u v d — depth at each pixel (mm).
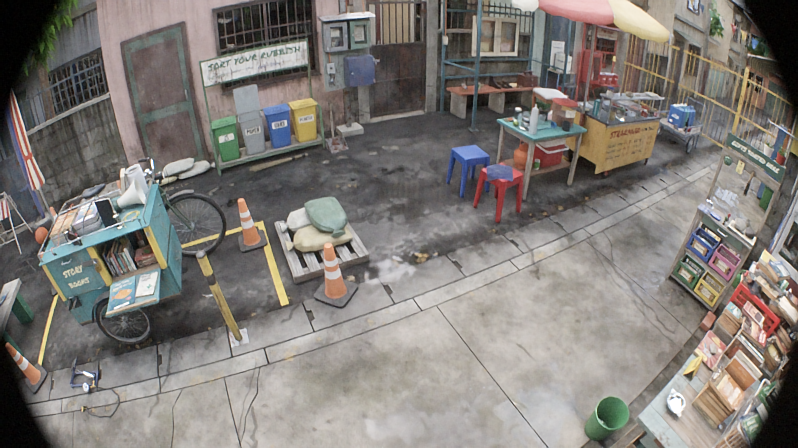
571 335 2377
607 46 7004
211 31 3831
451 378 2165
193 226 2899
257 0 3807
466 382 2136
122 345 2199
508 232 3369
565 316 2524
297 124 4614
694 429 1132
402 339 2424
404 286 2832
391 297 2744
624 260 2999
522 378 2130
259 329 2464
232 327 2272
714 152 5577
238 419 1872
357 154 4738
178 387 1994
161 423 1747
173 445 1641
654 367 2046
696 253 2422
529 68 6349
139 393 1893
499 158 3966
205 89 4234
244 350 2305
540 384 2080
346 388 2110
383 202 3794
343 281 2846
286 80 4636
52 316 2293
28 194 3367
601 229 3392
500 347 2342
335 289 2670
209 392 2001
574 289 2744
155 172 4401
